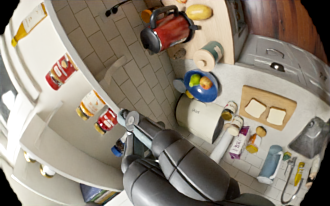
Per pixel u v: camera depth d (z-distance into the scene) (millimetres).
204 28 373
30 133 170
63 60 202
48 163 187
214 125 622
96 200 414
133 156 75
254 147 454
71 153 377
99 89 281
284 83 216
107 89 509
